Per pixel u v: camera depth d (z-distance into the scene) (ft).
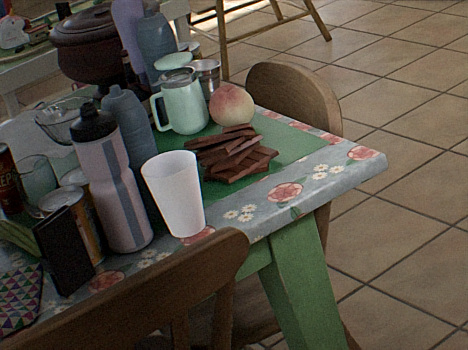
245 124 5.072
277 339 7.556
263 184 4.798
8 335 3.762
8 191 4.777
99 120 4.084
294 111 5.947
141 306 3.683
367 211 9.326
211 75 5.690
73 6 12.912
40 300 4.007
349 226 9.105
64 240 3.987
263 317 5.562
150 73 5.575
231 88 5.476
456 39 13.462
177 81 5.354
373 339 7.400
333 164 4.896
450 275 8.092
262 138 5.079
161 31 5.487
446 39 13.502
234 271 4.114
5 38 11.423
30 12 19.275
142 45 5.494
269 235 4.658
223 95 5.400
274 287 4.905
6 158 4.737
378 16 14.932
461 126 10.801
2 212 4.898
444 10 14.721
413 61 12.915
